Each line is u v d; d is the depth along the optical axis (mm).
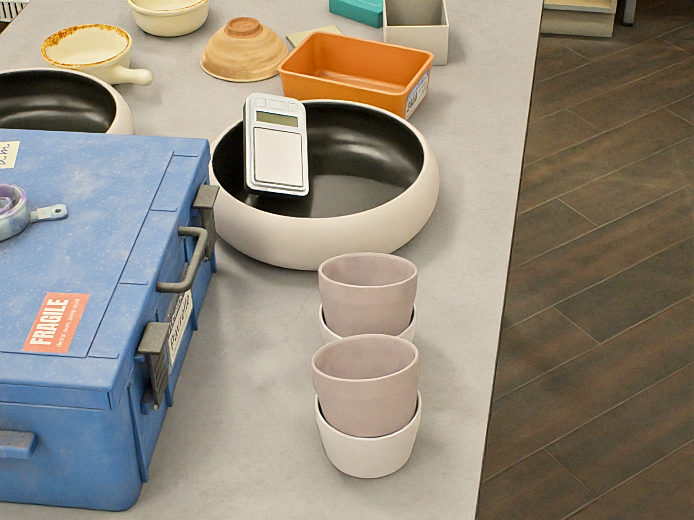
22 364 947
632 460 2191
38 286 1023
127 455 992
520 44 1702
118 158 1181
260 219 1254
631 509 2099
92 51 1681
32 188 1142
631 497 2121
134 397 995
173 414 1126
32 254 1059
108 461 984
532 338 2463
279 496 1043
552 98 3237
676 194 2866
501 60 1665
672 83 3291
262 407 1131
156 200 1125
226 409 1130
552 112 3178
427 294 1260
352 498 1040
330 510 1030
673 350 2426
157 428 1088
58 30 1763
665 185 2897
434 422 1111
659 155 3003
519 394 2333
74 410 947
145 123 1547
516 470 2177
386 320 1103
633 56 3418
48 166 1172
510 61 1663
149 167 1167
